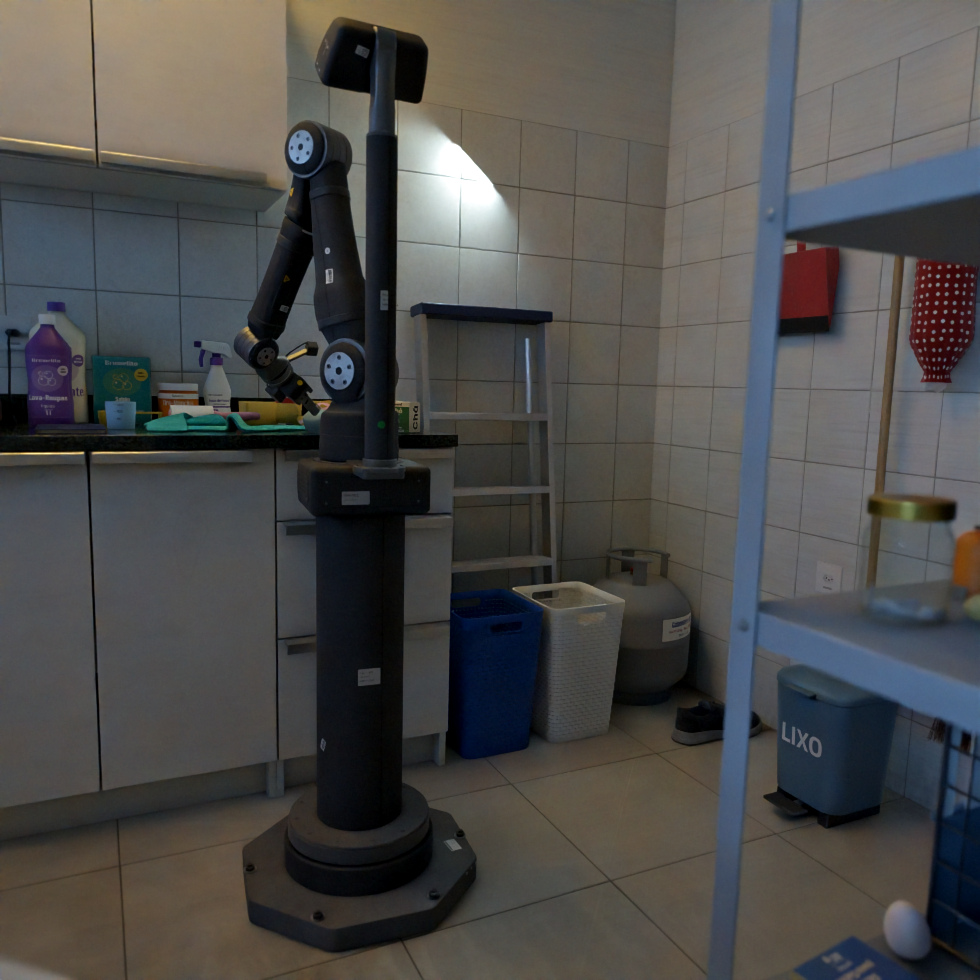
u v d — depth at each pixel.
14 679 1.700
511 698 2.245
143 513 1.767
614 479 2.913
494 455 2.694
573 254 2.724
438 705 2.139
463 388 2.615
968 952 0.838
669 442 2.885
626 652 2.572
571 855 1.786
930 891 0.847
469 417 2.497
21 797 1.735
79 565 1.726
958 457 1.921
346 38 1.307
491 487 2.555
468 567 2.498
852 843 1.864
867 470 2.149
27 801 1.741
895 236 0.660
